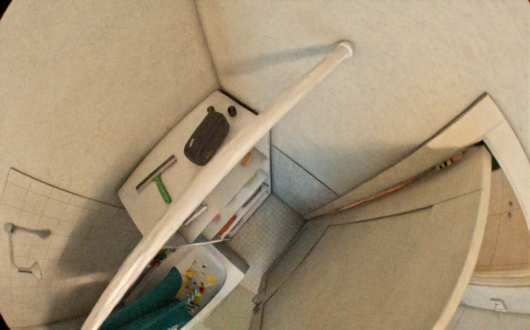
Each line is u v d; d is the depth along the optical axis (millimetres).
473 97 167
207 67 732
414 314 150
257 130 221
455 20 109
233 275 1507
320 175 907
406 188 456
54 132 294
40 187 288
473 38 103
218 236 1624
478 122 176
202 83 778
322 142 669
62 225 427
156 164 735
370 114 406
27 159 215
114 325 219
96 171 535
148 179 703
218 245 1761
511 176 142
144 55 451
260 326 627
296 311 520
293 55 426
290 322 478
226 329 1596
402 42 214
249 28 431
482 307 389
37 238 288
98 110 422
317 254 862
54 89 233
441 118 255
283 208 2140
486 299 337
